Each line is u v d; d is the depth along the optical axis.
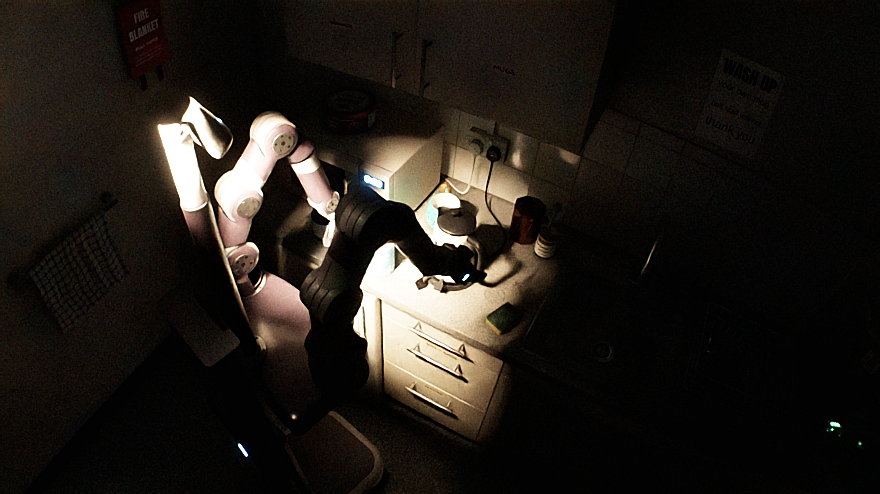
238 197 1.053
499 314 1.491
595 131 1.531
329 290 0.867
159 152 1.857
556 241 1.633
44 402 1.622
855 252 1.180
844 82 0.958
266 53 2.104
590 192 1.680
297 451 1.815
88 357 1.826
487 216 1.837
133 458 1.904
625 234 1.700
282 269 1.845
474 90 1.313
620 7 1.030
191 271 2.309
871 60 0.866
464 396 1.788
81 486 1.739
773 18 1.001
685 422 1.257
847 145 1.045
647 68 1.315
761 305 1.520
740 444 1.188
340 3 1.351
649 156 1.474
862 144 1.009
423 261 1.038
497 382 1.654
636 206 1.608
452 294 1.577
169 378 2.237
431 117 1.853
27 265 1.413
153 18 1.507
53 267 1.459
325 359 0.968
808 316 1.415
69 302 1.575
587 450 1.600
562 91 1.178
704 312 1.465
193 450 1.988
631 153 1.507
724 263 1.527
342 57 1.475
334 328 0.908
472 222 1.488
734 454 1.171
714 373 1.267
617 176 1.584
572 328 1.706
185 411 2.123
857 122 0.989
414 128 1.725
